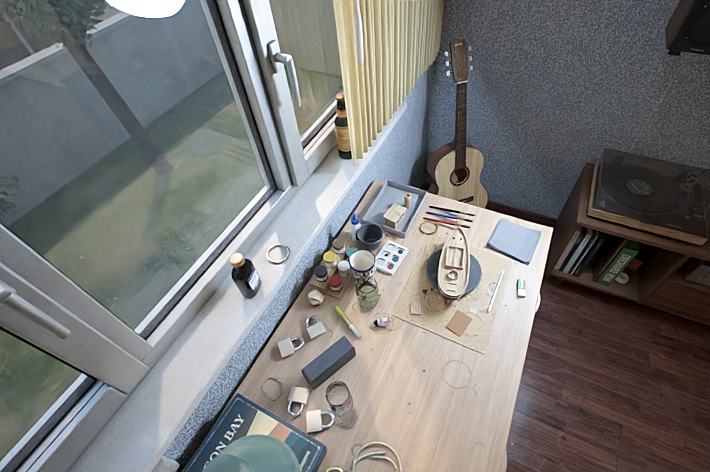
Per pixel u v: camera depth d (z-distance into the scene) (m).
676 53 1.446
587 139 1.838
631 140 1.753
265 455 0.533
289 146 1.049
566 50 1.601
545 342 1.851
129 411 0.804
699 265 1.567
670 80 1.518
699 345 1.806
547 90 1.753
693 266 1.608
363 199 1.495
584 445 1.565
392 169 1.802
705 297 1.635
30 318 0.517
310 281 1.262
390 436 0.955
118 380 0.752
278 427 0.925
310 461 0.876
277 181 1.121
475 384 1.026
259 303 0.957
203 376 0.845
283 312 1.206
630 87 1.598
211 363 0.863
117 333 0.742
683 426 1.592
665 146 1.707
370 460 0.923
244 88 0.894
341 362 1.046
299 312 1.190
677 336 1.839
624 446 1.555
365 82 1.107
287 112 0.992
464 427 0.960
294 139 1.061
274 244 1.077
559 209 2.208
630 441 1.566
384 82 1.217
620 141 1.776
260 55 0.851
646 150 1.755
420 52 1.490
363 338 1.125
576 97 1.720
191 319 0.930
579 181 1.883
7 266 0.536
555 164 2.009
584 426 1.609
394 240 1.356
